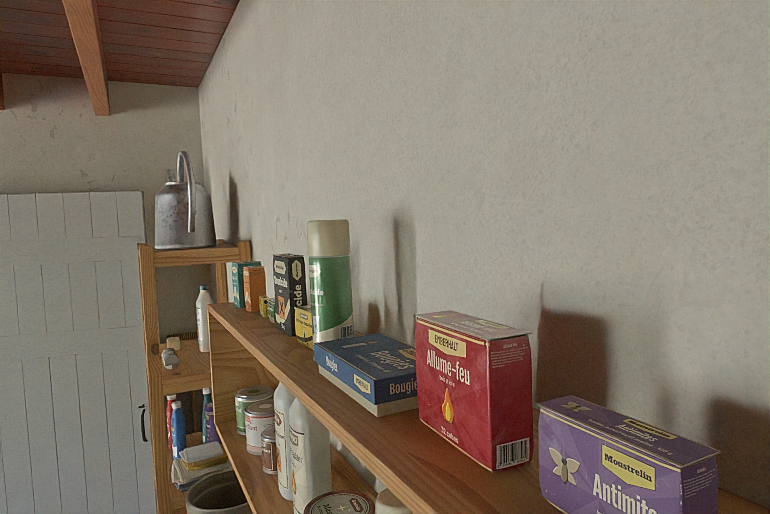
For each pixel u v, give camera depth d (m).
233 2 1.709
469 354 0.421
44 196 2.272
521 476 0.400
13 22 1.796
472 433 0.425
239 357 1.429
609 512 0.312
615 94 0.436
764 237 0.340
